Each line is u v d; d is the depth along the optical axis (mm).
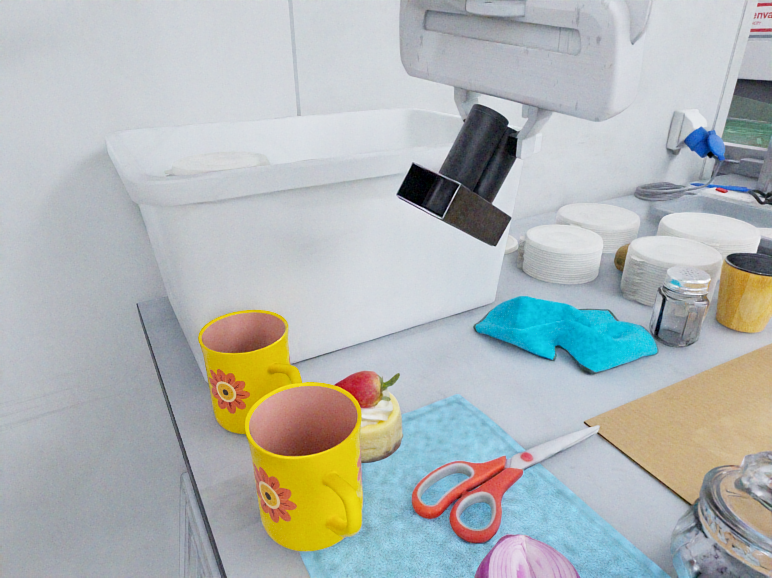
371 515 433
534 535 414
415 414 548
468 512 435
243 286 553
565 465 486
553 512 434
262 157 645
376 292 651
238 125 775
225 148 775
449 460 488
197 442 519
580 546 405
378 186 581
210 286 534
